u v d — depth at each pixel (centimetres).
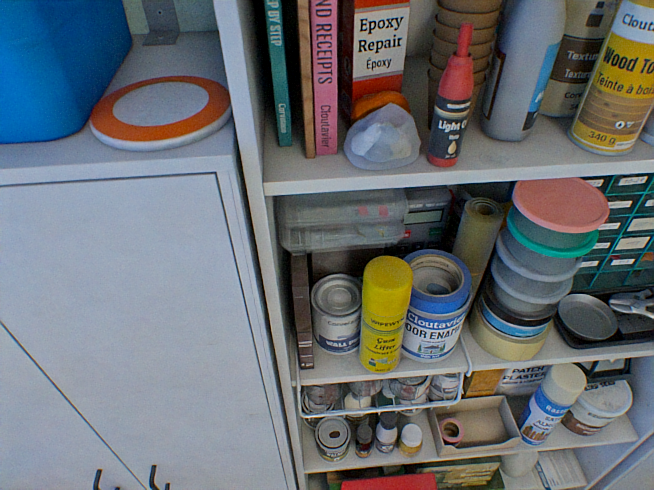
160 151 39.7
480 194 84.1
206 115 41.7
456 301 62.0
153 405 68.4
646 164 46.0
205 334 57.0
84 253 45.9
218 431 76.3
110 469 83.8
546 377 86.7
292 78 60.0
